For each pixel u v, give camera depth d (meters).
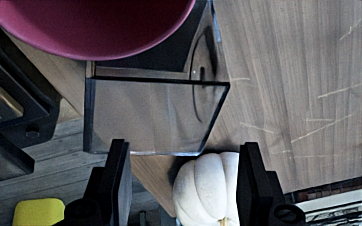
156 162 0.461
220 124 0.415
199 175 0.424
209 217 0.426
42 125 0.692
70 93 0.356
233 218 0.445
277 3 0.300
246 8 0.301
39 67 0.329
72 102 0.366
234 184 0.416
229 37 0.322
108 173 0.162
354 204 0.624
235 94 0.379
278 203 0.152
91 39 0.191
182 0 0.173
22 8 0.180
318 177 0.529
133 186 2.493
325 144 0.465
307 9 0.307
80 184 2.412
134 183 2.464
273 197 0.164
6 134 0.702
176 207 0.447
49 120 0.683
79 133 2.010
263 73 0.360
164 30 0.179
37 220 2.415
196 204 0.421
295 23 0.317
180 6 0.174
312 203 0.814
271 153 0.470
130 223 2.927
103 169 0.179
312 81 0.375
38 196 2.479
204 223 0.429
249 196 0.159
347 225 0.616
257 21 0.312
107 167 0.166
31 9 0.184
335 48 0.343
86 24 0.196
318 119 0.424
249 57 0.342
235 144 0.447
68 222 0.142
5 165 0.565
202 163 0.431
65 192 2.471
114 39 0.191
